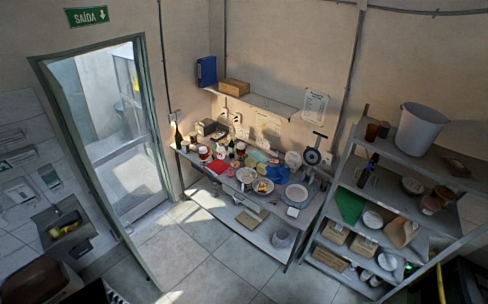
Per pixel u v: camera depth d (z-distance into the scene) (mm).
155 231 2501
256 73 2116
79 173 1686
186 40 2084
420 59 1174
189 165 2851
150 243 2359
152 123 2227
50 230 1449
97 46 1469
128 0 1465
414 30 1128
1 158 1159
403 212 1222
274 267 2194
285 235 2176
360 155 1771
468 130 1153
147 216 2666
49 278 1419
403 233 1322
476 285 1303
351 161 1647
